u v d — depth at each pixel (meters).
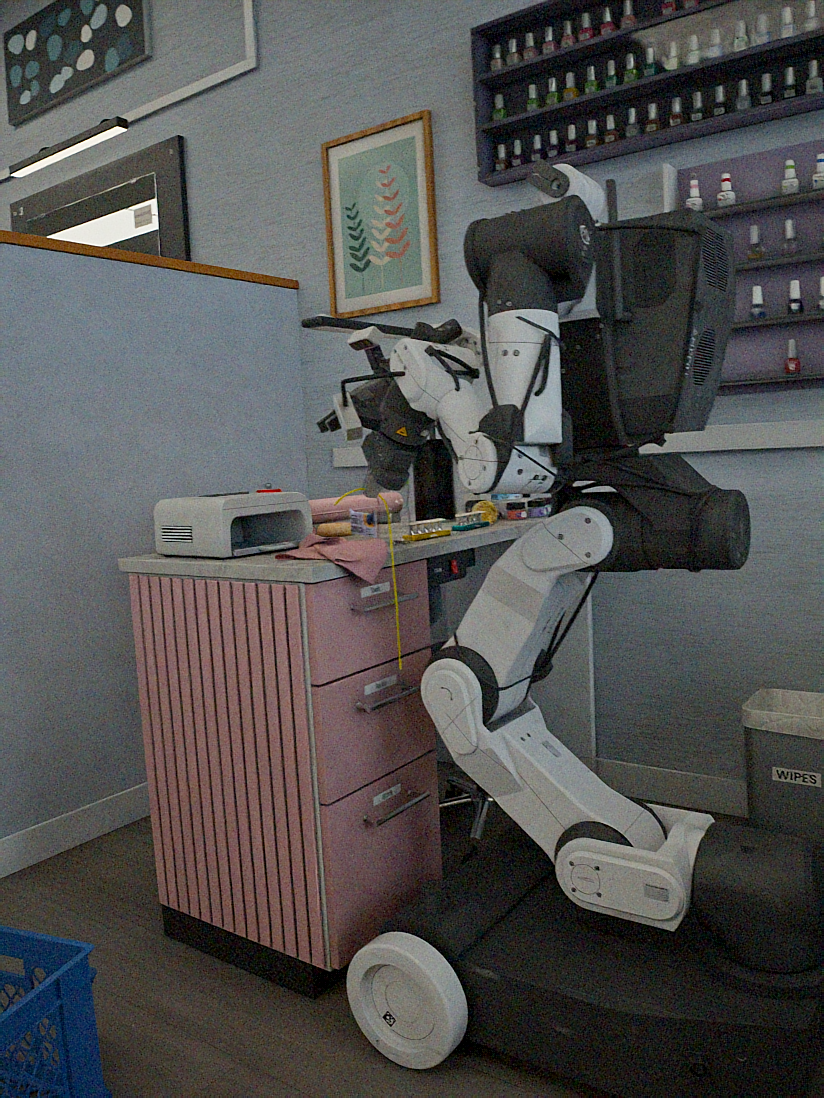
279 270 2.856
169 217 3.096
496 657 1.426
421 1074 1.311
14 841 2.054
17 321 2.055
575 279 1.091
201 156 3.009
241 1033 1.430
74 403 2.183
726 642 2.142
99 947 1.713
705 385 1.269
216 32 2.905
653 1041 1.161
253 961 1.596
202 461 2.520
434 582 1.673
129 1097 1.286
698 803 2.215
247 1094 1.284
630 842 1.325
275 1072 1.331
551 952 1.324
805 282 1.938
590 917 1.417
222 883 1.606
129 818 2.319
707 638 2.168
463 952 1.330
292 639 1.428
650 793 2.289
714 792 2.187
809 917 1.174
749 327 2.020
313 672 1.422
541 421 1.094
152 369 2.373
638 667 2.284
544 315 1.098
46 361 2.119
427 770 1.668
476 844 1.937
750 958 1.211
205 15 2.927
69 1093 1.197
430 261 2.490
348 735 1.479
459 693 1.414
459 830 2.180
